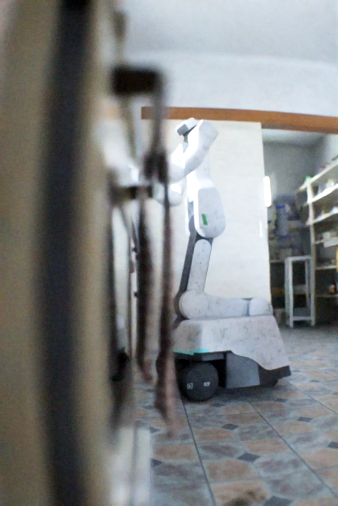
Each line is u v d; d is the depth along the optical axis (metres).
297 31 3.114
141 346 0.585
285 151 6.118
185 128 2.093
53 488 0.270
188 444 1.231
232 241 3.403
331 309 5.268
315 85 3.659
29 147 0.274
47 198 0.285
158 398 0.700
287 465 1.011
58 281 0.279
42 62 0.281
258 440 1.234
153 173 0.639
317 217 6.034
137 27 3.138
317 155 5.933
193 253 2.017
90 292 0.268
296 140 5.864
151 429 1.386
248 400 1.742
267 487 0.888
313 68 3.662
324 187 5.161
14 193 0.270
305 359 2.675
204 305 1.957
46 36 0.284
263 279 3.383
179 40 3.354
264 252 3.407
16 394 0.256
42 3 0.287
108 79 0.339
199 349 1.742
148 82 0.350
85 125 0.279
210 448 1.189
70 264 0.281
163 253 0.738
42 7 0.287
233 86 3.607
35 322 0.264
